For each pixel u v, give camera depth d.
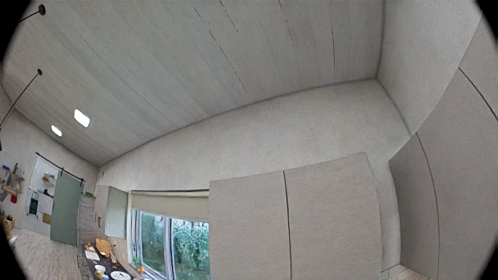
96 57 0.528
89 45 0.400
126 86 0.906
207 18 0.608
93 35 0.358
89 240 0.897
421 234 0.227
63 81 0.453
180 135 1.484
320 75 1.005
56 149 1.252
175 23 0.587
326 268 0.334
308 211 0.466
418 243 0.224
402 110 0.679
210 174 1.110
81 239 0.743
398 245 0.387
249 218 0.530
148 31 0.572
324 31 0.676
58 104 0.613
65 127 1.041
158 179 1.325
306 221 0.451
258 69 0.979
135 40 0.589
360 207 0.393
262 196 0.555
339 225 0.397
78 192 1.820
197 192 1.089
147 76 0.889
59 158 1.341
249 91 1.162
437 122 0.200
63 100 0.629
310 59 0.887
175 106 1.239
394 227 0.463
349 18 0.541
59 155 1.353
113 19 0.363
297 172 0.548
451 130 0.131
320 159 0.862
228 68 0.957
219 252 0.494
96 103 0.937
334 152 0.845
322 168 0.517
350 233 0.366
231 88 1.126
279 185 0.551
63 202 1.151
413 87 0.477
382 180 0.634
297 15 0.605
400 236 0.410
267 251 0.443
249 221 0.524
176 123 1.458
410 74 0.462
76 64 0.440
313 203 0.472
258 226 0.503
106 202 1.093
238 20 0.646
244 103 1.284
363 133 0.811
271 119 1.136
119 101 1.027
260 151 1.045
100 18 0.289
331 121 0.943
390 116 0.757
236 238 0.505
